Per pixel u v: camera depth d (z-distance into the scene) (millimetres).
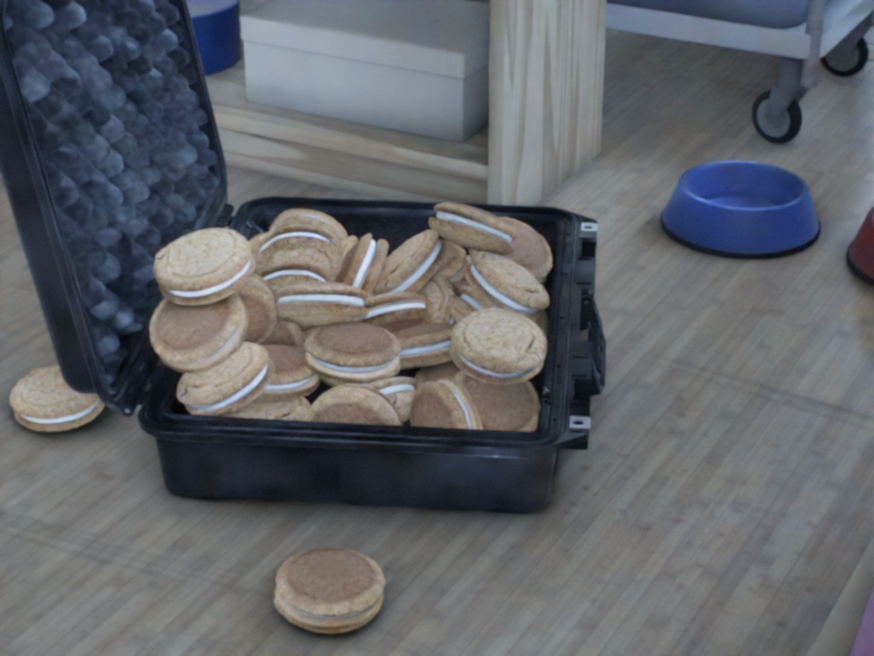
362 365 1589
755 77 2588
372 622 1418
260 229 1897
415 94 2137
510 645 1391
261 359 1554
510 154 2066
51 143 1468
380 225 1940
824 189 2212
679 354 1822
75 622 1417
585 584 1464
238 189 2213
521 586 1461
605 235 2087
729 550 1507
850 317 1897
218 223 1897
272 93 2241
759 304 1925
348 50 2154
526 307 1721
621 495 1585
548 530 1535
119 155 1622
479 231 1724
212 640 1397
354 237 1844
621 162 2291
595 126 2284
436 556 1500
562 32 2122
